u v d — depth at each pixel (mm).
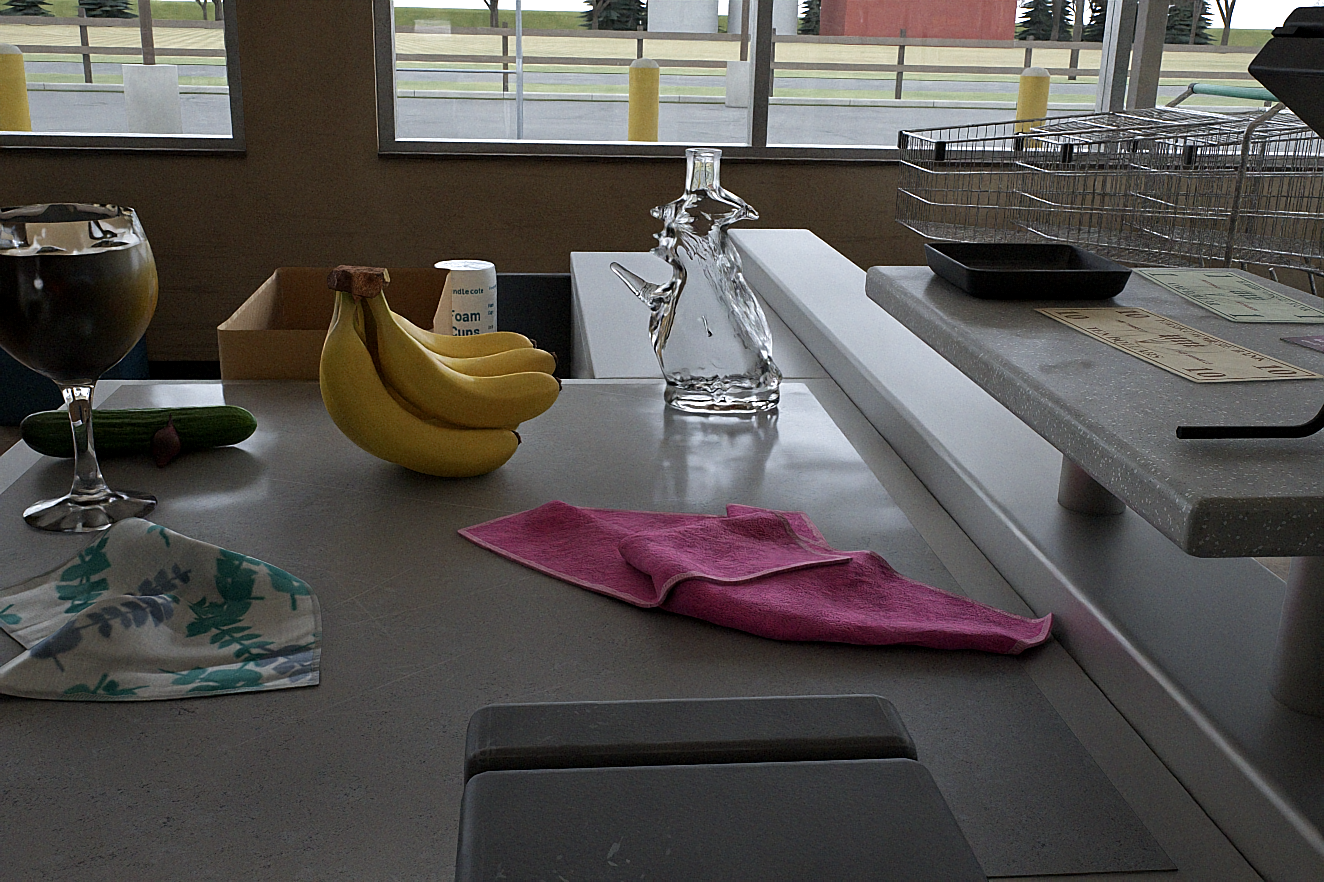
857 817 273
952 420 961
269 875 488
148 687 619
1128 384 579
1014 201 4095
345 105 4021
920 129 4045
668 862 257
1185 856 515
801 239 1768
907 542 821
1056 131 3986
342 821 522
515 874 252
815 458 977
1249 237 4204
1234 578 692
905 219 4126
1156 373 599
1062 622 692
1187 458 479
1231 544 440
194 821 520
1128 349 642
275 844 506
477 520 840
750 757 299
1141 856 513
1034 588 731
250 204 4084
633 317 1436
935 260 812
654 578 713
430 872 492
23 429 917
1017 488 821
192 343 4198
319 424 1029
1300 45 474
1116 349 643
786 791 282
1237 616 647
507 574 759
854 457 982
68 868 489
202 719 595
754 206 4237
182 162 4026
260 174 4059
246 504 857
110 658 627
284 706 608
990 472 849
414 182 4111
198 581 713
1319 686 548
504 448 918
